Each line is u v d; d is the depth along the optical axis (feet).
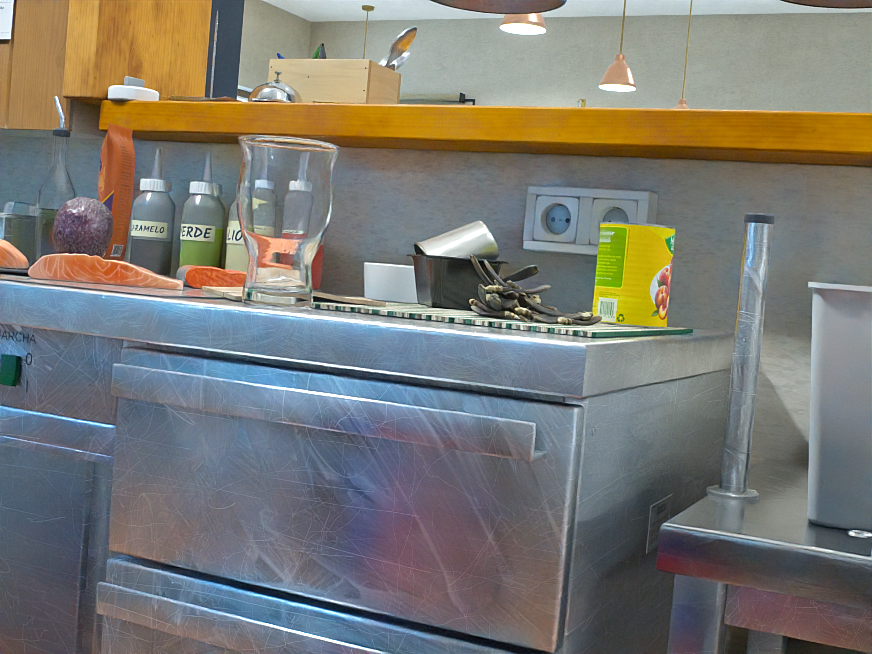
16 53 5.699
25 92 5.674
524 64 28.137
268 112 5.060
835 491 3.081
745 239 3.444
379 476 3.026
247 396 3.076
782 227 4.442
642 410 3.334
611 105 27.203
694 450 4.007
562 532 2.811
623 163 4.711
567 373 2.749
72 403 3.584
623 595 3.346
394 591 3.009
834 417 3.065
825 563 2.828
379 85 5.686
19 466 3.698
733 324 4.525
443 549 2.947
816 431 3.089
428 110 4.725
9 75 5.728
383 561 3.023
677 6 25.715
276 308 3.243
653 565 3.637
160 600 3.208
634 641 3.515
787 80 25.466
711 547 2.948
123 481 3.395
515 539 2.862
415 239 5.122
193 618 3.159
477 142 4.654
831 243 4.364
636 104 26.943
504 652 2.882
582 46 27.498
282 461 3.155
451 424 2.819
